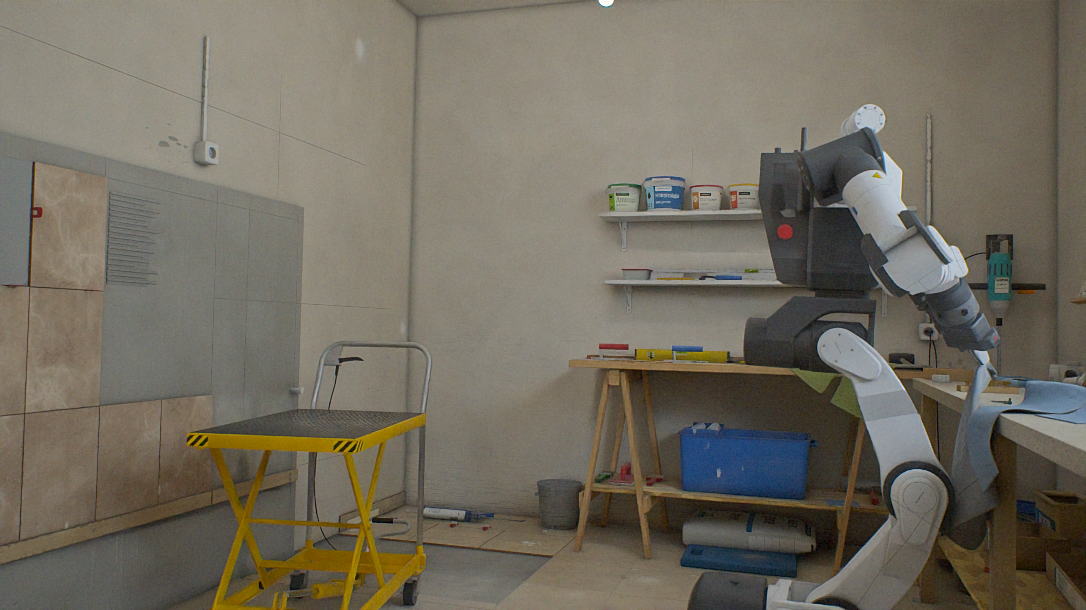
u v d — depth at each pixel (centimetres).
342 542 373.5
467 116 446.6
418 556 293.8
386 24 424.5
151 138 274.2
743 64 405.5
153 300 273.0
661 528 410.5
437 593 305.0
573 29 431.1
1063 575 234.7
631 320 416.9
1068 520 297.8
